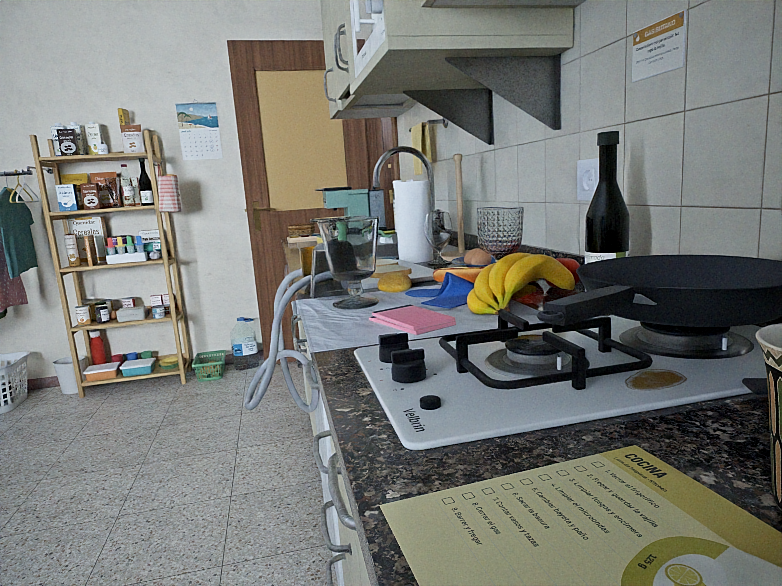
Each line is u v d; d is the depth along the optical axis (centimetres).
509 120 145.7
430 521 34.3
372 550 32.1
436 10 105.1
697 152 83.7
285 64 327.0
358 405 53.8
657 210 93.7
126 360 349.0
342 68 192.3
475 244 175.2
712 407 48.1
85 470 231.9
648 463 39.4
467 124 155.8
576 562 29.8
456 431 45.2
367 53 129.3
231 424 268.9
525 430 45.5
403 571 30.2
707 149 81.7
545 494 36.4
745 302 52.5
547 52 115.7
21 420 292.2
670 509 33.9
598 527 32.6
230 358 365.6
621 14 97.3
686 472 38.1
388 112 246.6
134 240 340.0
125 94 324.5
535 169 134.5
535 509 34.8
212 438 254.6
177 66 328.1
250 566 164.7
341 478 100.2
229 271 356.3
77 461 240.6
